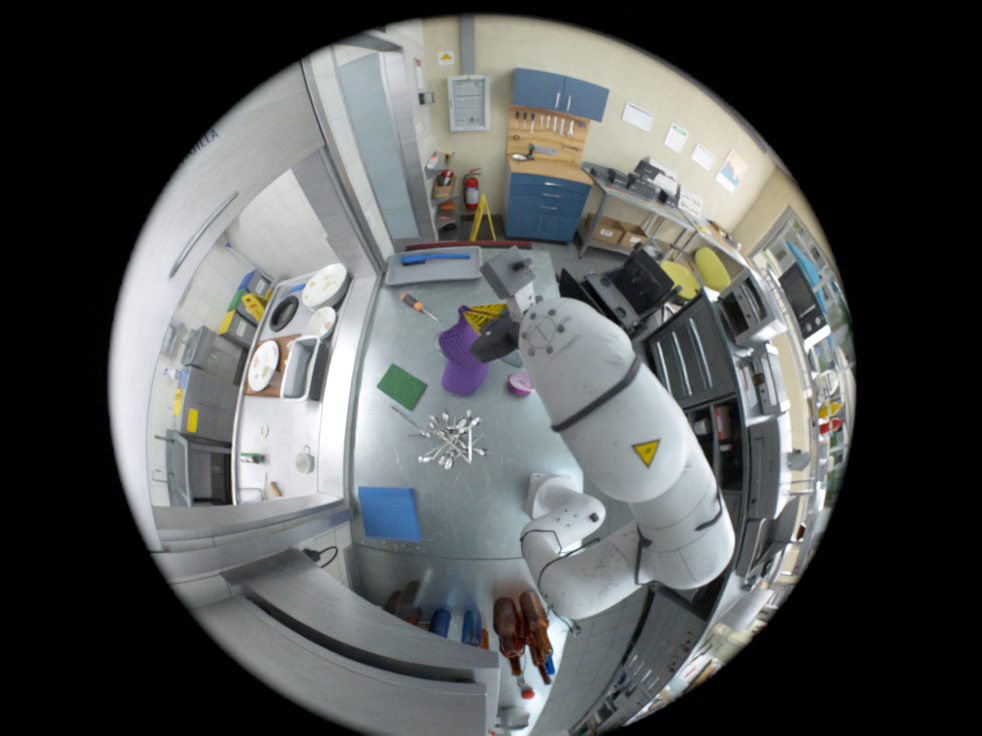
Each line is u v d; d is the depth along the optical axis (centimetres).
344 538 49.6
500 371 69.9
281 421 67.0
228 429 119.5
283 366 74.0
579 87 43.6
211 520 12.0
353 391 67.4
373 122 60.8
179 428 57.9
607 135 94.3
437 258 84.9
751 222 80.9
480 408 66.4
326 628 11.0
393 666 9.1
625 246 188.1
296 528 29.7
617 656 71.9
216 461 113.7
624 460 10.0
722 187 77.0
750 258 116.0
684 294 131.9
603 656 76.1
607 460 10.8
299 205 109.0
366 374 69.7
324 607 15.1
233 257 119.7
